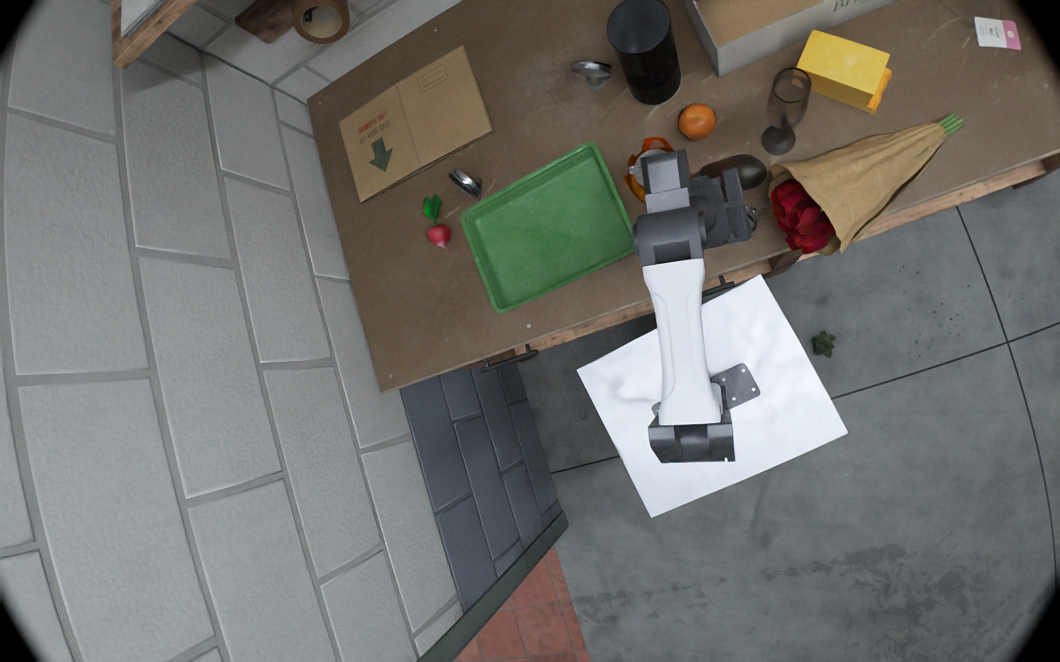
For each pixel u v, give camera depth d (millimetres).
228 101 1036
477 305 1085
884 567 1541
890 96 809
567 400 1943
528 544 1607
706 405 546
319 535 902
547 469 1947
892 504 1541
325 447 989
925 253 1520
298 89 1233
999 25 728
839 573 1592
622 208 932
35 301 590
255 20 958
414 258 1144
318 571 871
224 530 739
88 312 654
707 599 1744
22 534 490
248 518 784
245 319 913
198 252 861
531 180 1007
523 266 1044
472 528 1355
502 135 1071
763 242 886
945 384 1493
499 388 1797
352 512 994
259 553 779
